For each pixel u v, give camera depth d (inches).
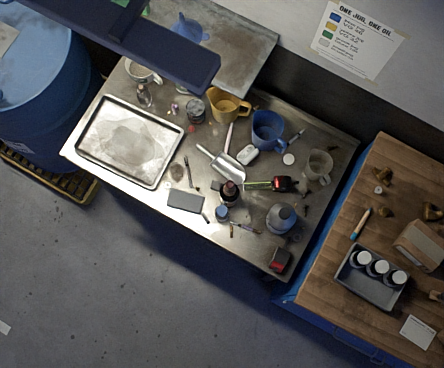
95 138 76.22
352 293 62.95
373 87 60.76
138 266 106.82
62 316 104.10
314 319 82.48
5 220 108.71
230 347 103.13
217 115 73.98
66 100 79.41
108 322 103.98
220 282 106.25
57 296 105.07
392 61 53.79
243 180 75.02
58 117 81.16
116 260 107.05
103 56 104.14
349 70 60.10
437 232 64.86
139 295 105.40
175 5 62.94
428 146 66.62
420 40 48.05
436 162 67.11
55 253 107.20
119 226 108.77
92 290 105.49
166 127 76.59
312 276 63.42
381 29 49.76
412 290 63.08
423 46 48.62
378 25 49.44
